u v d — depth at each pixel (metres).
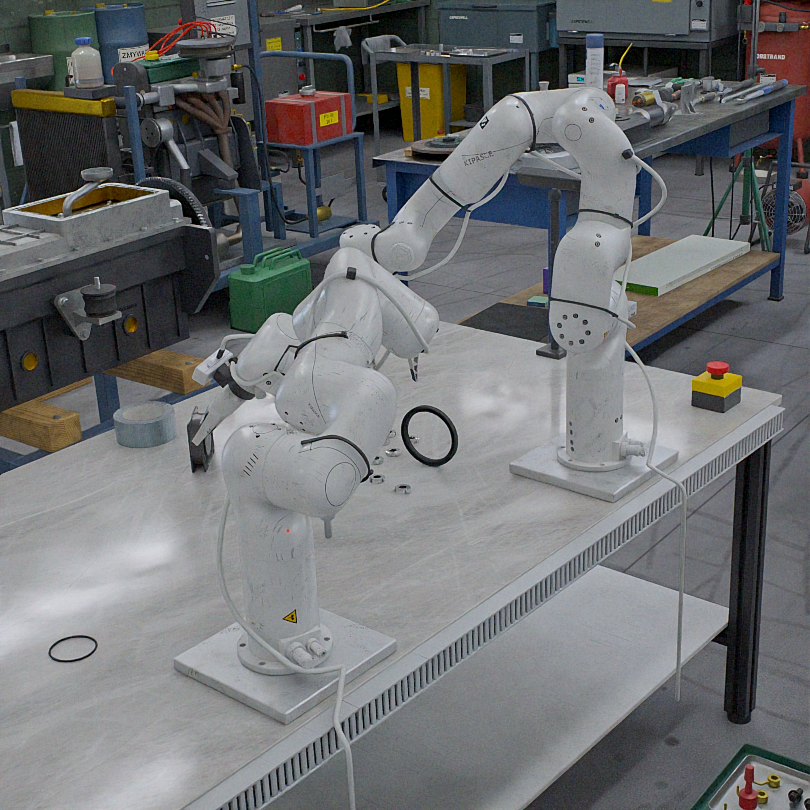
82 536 2.110
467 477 2.250
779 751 2.686
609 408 2.183
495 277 5.882
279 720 1.620
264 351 2.064
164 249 2.986
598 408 2.178
